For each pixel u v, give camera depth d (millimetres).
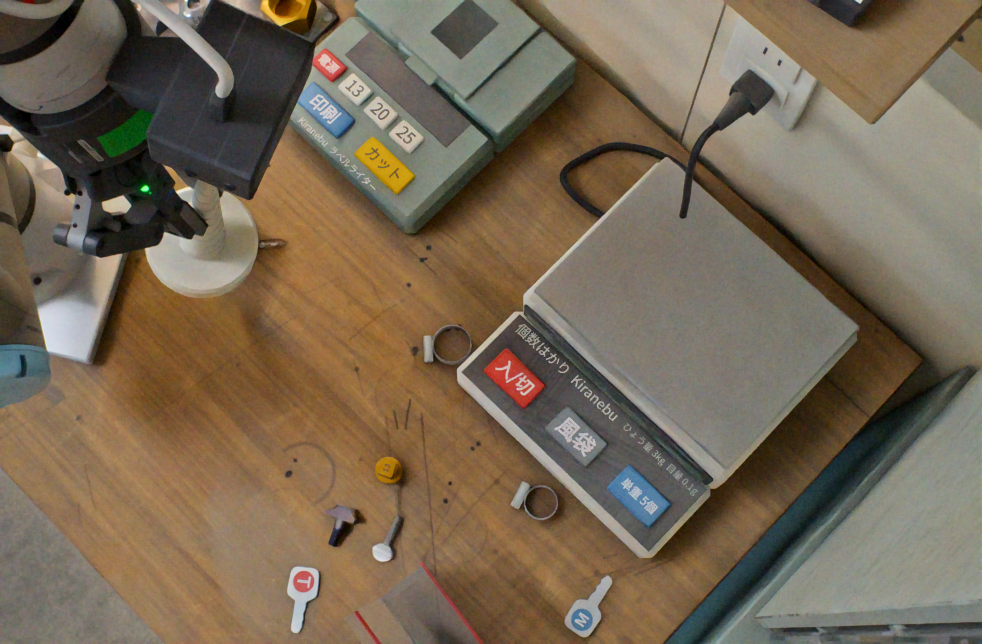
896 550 696
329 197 1069
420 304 1045
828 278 1044
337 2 1113
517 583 989
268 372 1034
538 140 1078
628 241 976
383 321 1042
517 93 1037
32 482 1015
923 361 1027
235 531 1003
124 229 616
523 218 1061
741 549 993
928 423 984
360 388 1029
